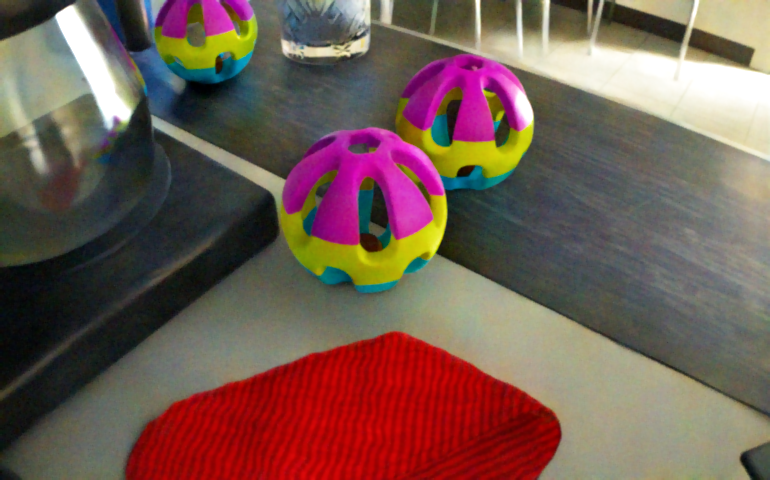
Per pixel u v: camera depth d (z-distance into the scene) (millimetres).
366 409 262
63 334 246
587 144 431
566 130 444
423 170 292
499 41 2706
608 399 275
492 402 252
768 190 396
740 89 2470
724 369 284
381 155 278
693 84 2476
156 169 329
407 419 257
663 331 303
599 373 286
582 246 351
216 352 293
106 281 269
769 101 2405
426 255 300
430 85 339
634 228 363
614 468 248
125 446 252
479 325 309
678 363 288
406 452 246
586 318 310
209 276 304
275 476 238
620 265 339
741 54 2642
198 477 238
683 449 254
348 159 275
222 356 291
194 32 570
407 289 326
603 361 292
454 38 2716
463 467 246
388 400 264
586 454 254
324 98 472
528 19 2918
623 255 345
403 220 274
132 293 267
